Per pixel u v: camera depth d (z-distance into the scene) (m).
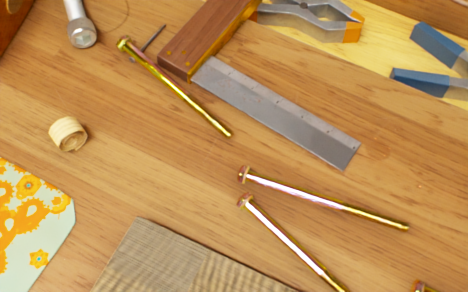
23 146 0.492
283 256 0.449
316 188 0.476
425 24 0.586
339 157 0.486
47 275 0.441
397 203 0.471
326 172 0.483
